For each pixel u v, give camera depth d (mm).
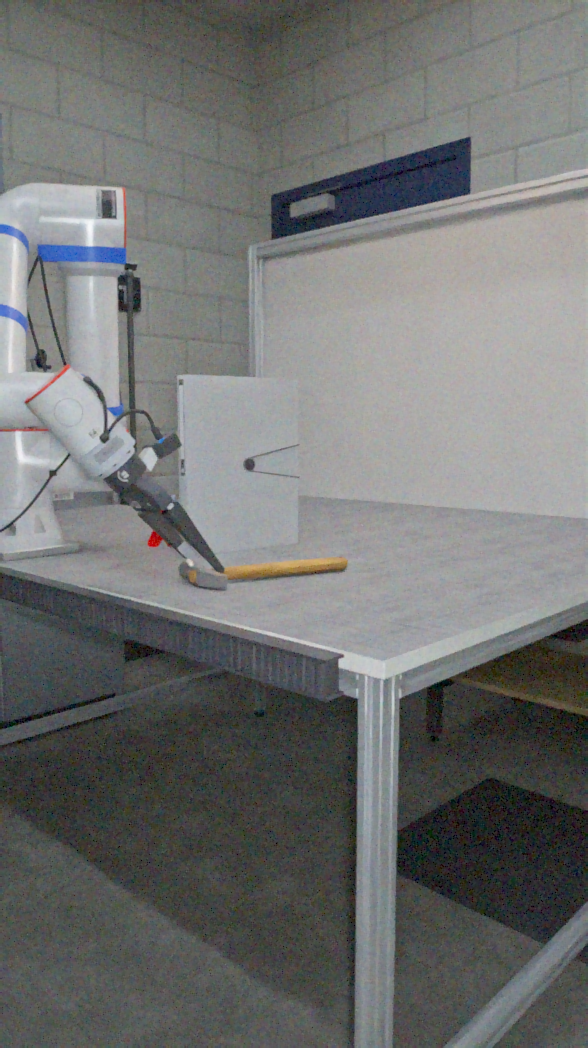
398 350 2304
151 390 3466
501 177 2883
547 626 1072
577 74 2644
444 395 2211
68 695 2647
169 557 1408
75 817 2094
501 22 2820
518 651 2850
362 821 838
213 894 1745
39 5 2947
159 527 1184
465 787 2261
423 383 2255
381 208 3281
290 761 2448
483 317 2103
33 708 2560
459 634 885
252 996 1425
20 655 2512
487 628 927
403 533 1706
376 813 823
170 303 3496
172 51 3382
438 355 2212
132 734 2666
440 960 1519
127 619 1040
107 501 2690
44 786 2276
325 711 2878
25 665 2527
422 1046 1302
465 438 2177
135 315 3375
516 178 2842
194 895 1741
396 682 821
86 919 1653
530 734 2646
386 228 2251
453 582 1173
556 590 1111
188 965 1509
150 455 1125
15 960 1521
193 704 2955
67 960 1522
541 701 2363
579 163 2672
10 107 2909
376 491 2410
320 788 2263
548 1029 1335
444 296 2180
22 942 1575
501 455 2106
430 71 3050
